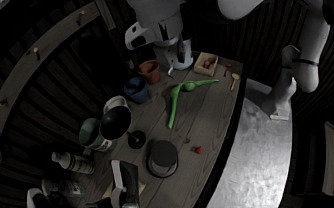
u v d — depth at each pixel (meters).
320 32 0.107
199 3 0.096
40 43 0.168
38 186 0.279
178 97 0.542
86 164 0.388
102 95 0.550
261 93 0.642
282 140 0.478
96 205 0.157
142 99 0.527
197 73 0.597
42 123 0.297
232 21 0.115
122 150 0.459
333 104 0.462
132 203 0.162
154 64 0.578
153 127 0.490
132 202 0.174
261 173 0.434
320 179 0.496
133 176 0.233
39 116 0.279
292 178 0.792
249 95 0.650
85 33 0.334
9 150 0.151
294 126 1.064
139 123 0.509
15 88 0.140
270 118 0.549
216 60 0.570
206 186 0.833
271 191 0.375
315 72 0.207
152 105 0.544
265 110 0.569
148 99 0.565
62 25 0.203
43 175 0.309
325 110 0.590
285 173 0.393
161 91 0.576
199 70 0.572
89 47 0.383
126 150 0.457
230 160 0.501
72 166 0.319
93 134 0.431
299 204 0.593
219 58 0.641
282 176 0.392
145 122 0.506
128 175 0.226
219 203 0.415
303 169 0.781
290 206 0.637
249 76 1.040
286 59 0.335
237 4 0.082
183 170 0.389
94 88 0.492
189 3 0.104
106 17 0.320
